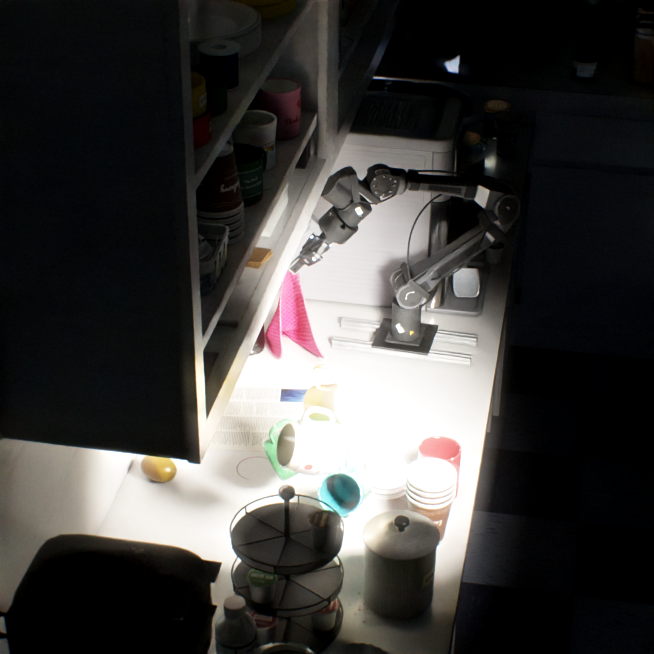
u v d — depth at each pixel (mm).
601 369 4544
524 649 3443
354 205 2944
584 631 3497
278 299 3342
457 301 3333
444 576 2498
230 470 2763
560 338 4620
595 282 4487
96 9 1705
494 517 3889
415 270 3079
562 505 3935
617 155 4255
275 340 3096
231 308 2321
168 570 1979
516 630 3501
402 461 2719
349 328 3222
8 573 2168
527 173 4359
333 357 3123
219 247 2167
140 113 1766
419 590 2376
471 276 3409
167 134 1775
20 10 1724
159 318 1919
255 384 3027
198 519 2632
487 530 3840
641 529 3844
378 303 3304
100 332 1949
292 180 2747
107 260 1887
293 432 2460
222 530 2605
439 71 4252
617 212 4350
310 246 3004
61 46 1739
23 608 1916
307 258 2986
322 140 2816
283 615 2241
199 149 2000
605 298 4509
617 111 4203
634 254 4411
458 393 3002
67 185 1839
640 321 4528
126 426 2024
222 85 2094
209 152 1994
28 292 1937
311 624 2353
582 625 3516
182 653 1921
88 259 1891
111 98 1763
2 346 1993
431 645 2347
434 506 2496
